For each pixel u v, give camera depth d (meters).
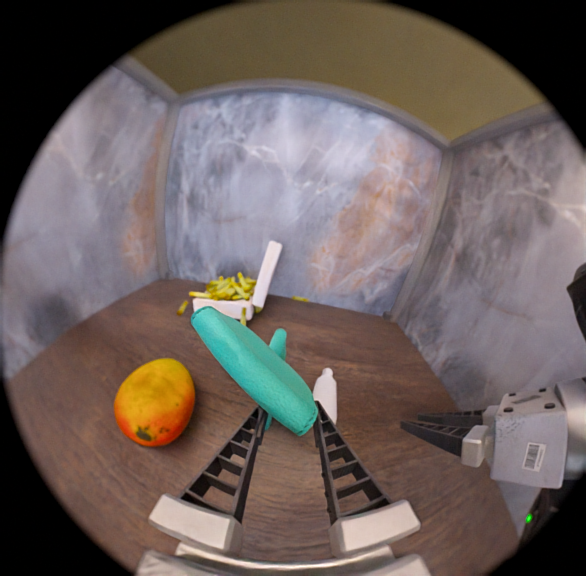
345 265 0.595
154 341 0.261
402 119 0.238
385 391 0.315
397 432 0.220
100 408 0.081
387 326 0.634
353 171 0.402
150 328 0.288
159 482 0.065
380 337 0.537
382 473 0.149
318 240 0.544
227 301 0.378
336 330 0.517
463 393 0.267
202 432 0.157
